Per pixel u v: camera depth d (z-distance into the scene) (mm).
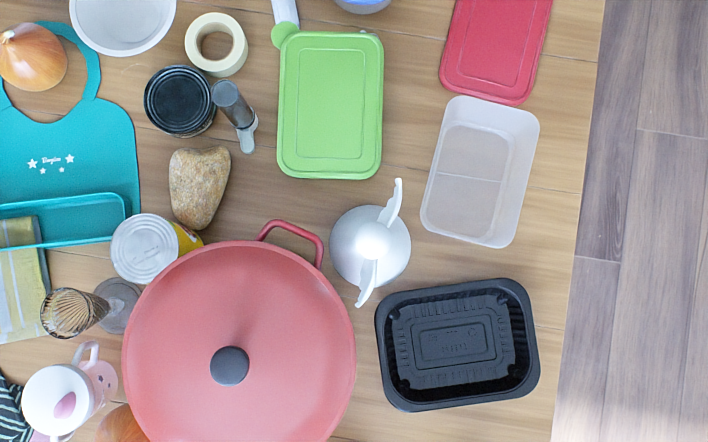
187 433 594
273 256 616
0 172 745
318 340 600
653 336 1469
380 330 703
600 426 1454
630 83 1515
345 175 666
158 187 746
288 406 594
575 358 1466
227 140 751
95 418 726
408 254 728
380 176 745
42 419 633
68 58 759
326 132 669
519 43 747
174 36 760
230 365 561
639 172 1498
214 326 596
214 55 758
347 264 685
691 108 1509
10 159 746
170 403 595
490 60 746
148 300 614
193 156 690
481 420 723
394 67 755
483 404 725
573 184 743
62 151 747
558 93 752
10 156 746
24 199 742
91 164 746
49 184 744
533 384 698
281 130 668
